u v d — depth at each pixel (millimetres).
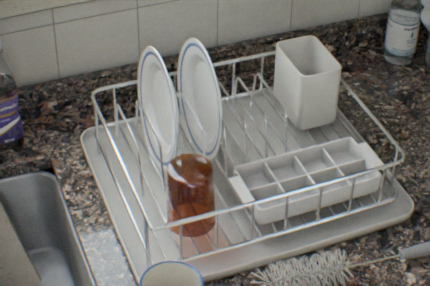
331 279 1193
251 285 1179
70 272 1442
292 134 1405
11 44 1384
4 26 1360
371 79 1605
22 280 1359
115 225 1238
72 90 1466
